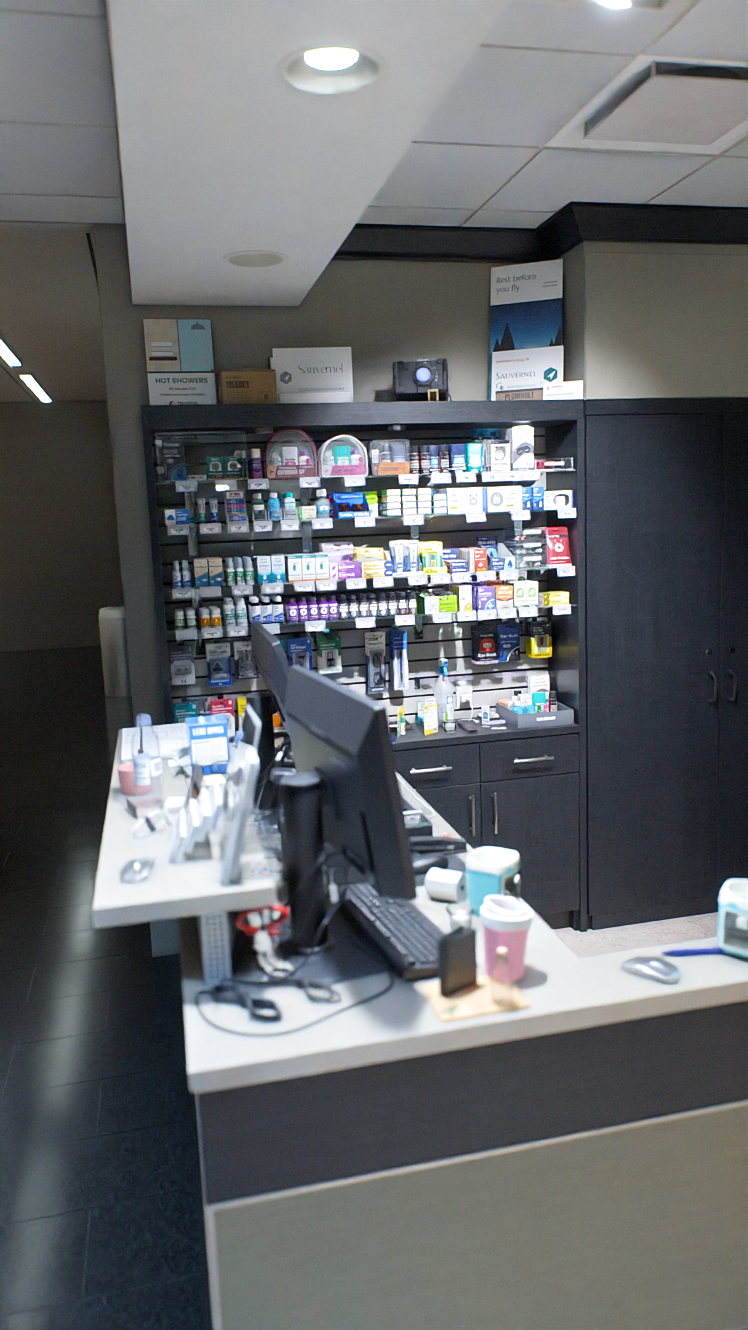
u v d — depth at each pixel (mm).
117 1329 2162
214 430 3543
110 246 3563
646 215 3598
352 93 1864
